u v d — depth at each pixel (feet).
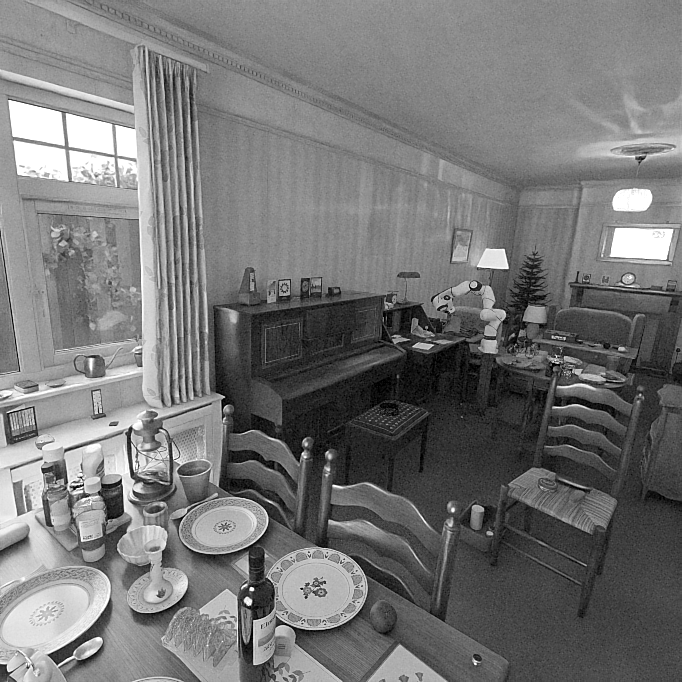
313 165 10.295
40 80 5.796
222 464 5.116
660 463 9.198
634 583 7.163
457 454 11.252
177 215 7.132
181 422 7.670
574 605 6.659
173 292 7.285
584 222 21.006
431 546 3.549
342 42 7.306
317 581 3.682
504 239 22.978
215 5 6.319
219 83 7.921
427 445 11.668
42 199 6.488
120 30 6.071
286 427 9.528
